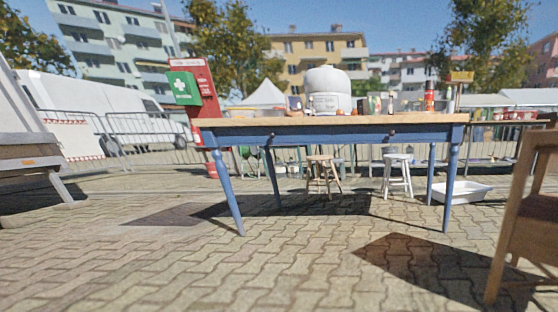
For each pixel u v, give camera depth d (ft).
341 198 8.140
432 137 4.338
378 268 3.945
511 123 10.304
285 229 5.628
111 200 8.448
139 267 4.117
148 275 3.864
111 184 11.202
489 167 13.909
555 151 2.144
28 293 3.473
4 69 6.104
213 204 7.748
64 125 11.917
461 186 8.265
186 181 11.600
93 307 3.166
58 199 8.754
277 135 4.329
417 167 14.679
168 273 3.910
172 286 3.573
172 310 3.085
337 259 4.250
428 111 4.312
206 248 4.745
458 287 3.432
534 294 3.266
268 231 5.510
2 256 4.570
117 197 8.889
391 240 4.948
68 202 7.485
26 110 6.479
